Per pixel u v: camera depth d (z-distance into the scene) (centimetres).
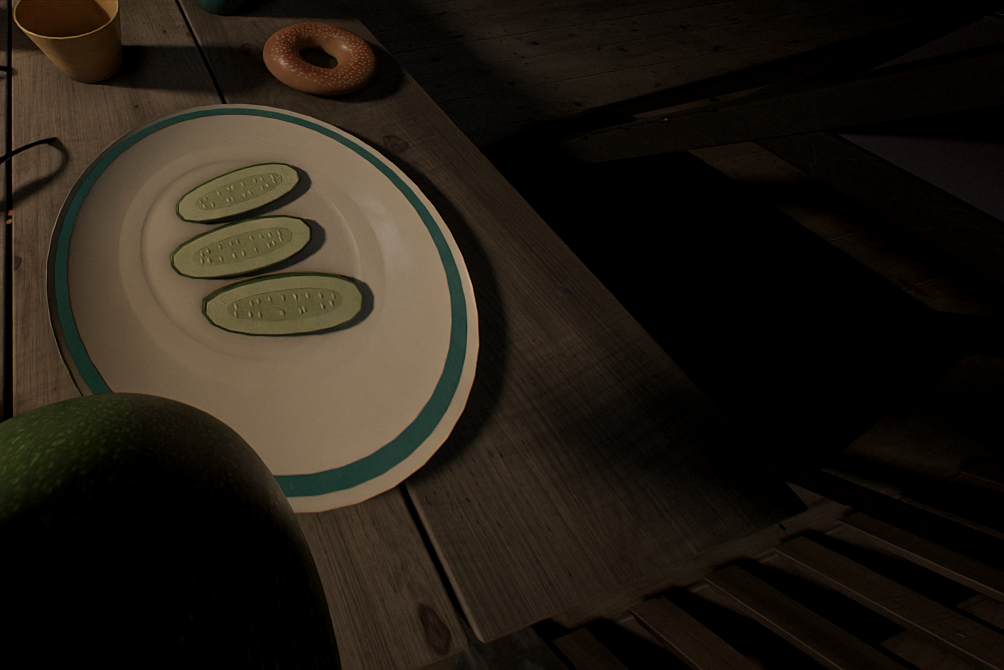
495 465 16.9
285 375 18.4
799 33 133.8
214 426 5.6
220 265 21.1
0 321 20.4
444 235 21.7
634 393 18.6
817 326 61.5
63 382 18.7
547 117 109.2
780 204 92.5
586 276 22.0
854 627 52.5
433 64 122.6
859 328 61.3
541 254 22.8
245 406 17.4
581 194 76.1
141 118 29.1
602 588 14.7
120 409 5.5
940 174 34.3
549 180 78.1
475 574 14.9
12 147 27.4
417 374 17.9
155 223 23.4
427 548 15.4
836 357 58.8
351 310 19.7
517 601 14.5
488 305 21.0
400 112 29.7
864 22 138.0
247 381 18.2
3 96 30.4
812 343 60.0
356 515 15.9
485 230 23.7
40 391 18.5
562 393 18.6
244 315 19.5
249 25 36.3
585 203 74.9
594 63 123.4
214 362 18.8
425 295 20.2
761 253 68.9
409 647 13.8
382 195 23.8
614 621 52.8
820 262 67.9
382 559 15.1
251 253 21.5
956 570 47.3
